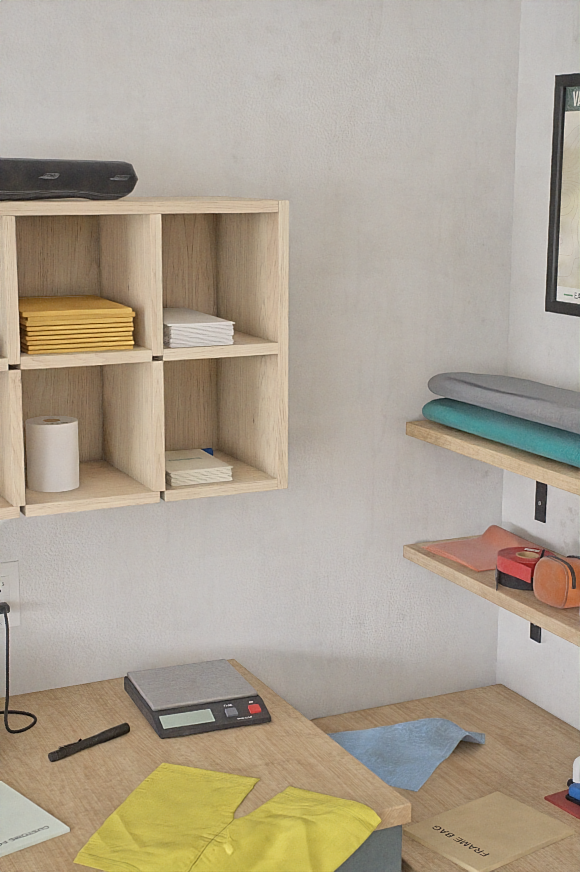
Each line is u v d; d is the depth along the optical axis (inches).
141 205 79.41
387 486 102.39
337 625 102.70
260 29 91.45
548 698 103.93
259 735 85.93
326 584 101.62
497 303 103.69
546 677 103.93
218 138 91.55
